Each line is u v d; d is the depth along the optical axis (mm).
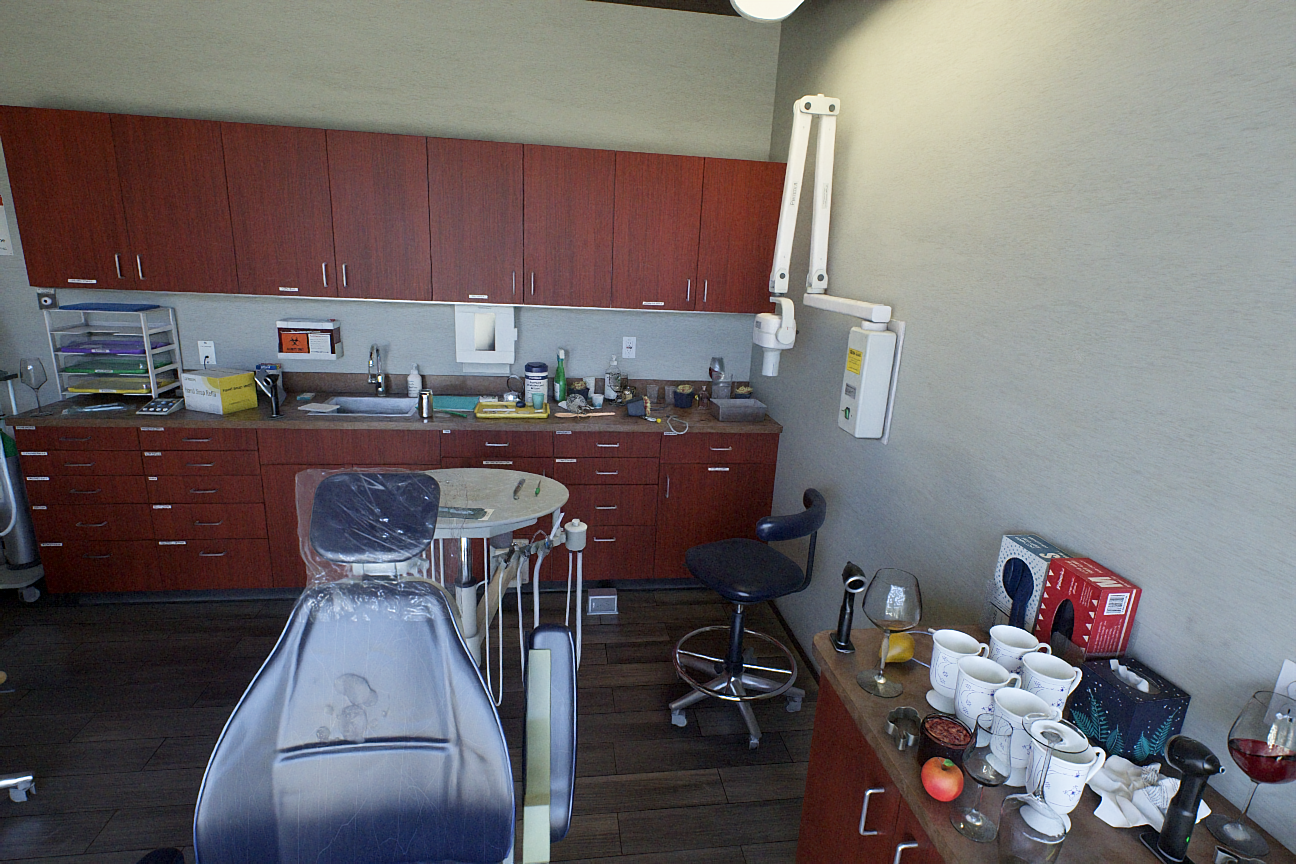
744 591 2208
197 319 3219
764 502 3293
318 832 1100
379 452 2952
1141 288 1255
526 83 3147
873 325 2117
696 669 2636
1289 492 1001
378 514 1159
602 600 3143
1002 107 1645
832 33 2645
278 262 2903
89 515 2846
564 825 1239
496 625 3025
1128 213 1284
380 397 3323
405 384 3429
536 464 3071
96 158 2702
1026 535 1499
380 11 2984
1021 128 1578
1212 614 1116
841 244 2547
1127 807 1035
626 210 3053
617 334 3532
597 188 3009
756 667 2498
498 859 1124
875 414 2158
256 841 1077
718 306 3236
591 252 3081
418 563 2107
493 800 1117
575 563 3236
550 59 3134
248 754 1075
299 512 2973
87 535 2868
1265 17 1041
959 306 1811
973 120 1758
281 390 3234
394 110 3098
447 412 3086
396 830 1119
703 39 3205
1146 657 1238
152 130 2704
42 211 2725
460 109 3137
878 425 2171
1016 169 1594
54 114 2641
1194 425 1150
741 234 3158
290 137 2781
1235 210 1084
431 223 2949
